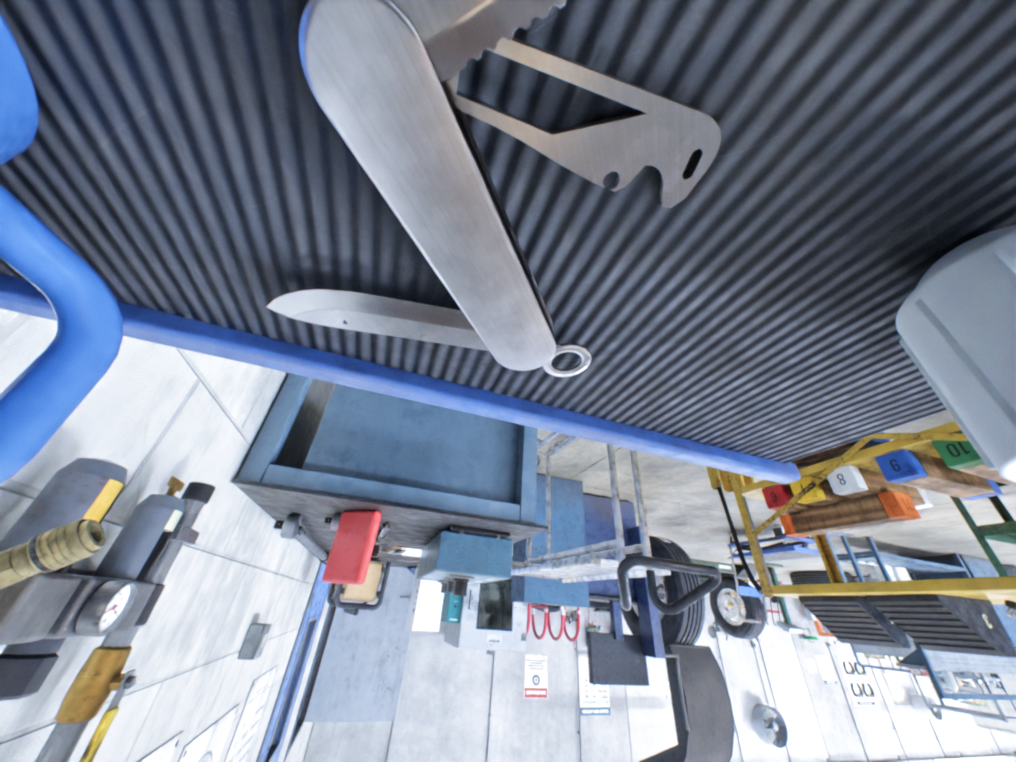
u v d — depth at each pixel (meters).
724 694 2.809
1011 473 0.071
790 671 7.529
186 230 0.101
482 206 0.077
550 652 6.195
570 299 0.113
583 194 0.084
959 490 1.216
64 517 0.291
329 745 4.760
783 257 0.095
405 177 0.072
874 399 0.147
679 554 3.341
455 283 0.094
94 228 0.102
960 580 0.983
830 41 0.060
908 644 1.244
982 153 0.071
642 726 6.095
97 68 0.070
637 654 2.894
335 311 0.112
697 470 2.821
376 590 1.608
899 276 0.097
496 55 0.064
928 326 0.081
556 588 2.687
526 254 0.100
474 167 0.071
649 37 0.061
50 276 0.080
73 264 0.082
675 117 0.068
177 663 0.659
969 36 0.058
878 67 0.062
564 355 0.137
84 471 0.308
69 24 0.065
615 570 1.381
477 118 0.068
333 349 0.144
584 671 6.220
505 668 5.857
